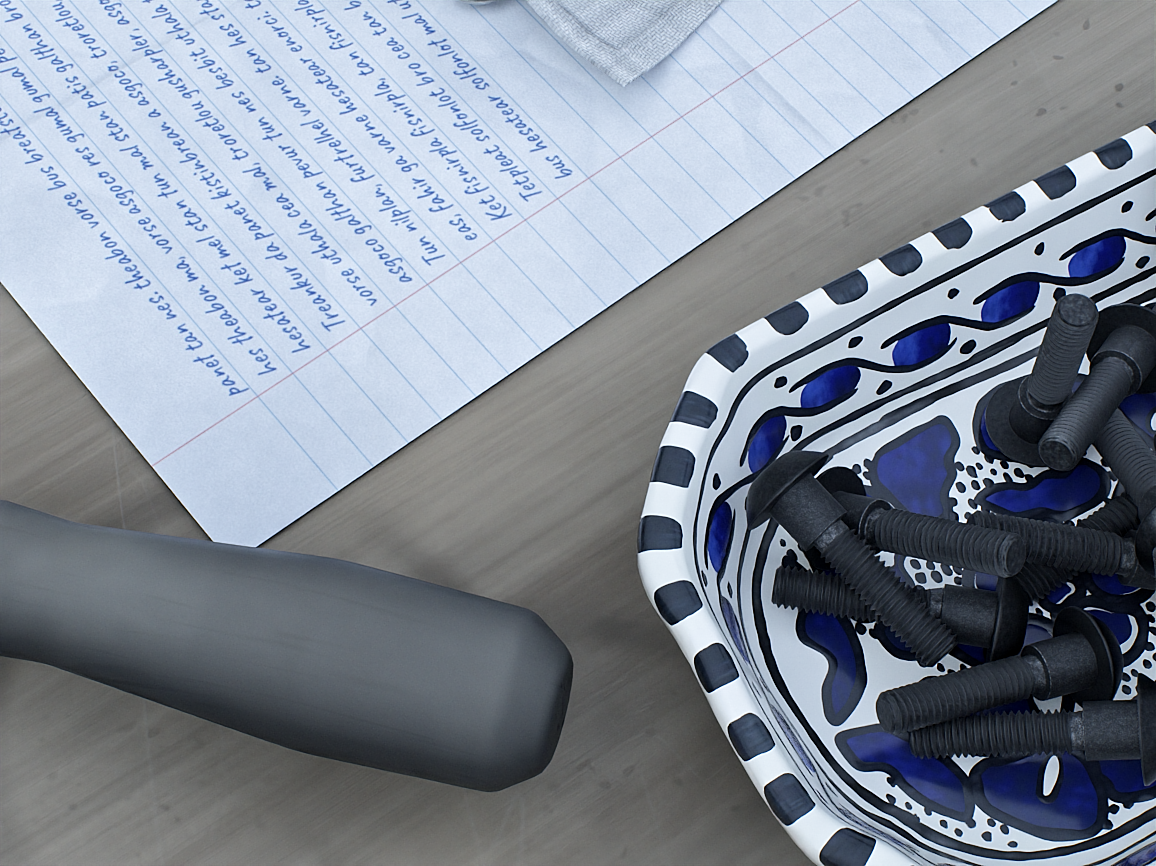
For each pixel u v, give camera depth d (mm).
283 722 406
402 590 409
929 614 428
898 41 516
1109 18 521
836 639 444
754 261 491
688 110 507
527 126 504
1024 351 472
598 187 498
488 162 500
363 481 466
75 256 488
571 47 503
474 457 469
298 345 479
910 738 427
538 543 461
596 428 473
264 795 437
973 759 434
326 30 515
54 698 445
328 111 505
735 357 439
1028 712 438
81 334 479
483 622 405
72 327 480
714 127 505
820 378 452
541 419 473
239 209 494
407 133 503
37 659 421
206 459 467
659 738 443
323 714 404
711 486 436
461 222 493
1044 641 430
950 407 467
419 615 405
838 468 445
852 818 414
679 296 487
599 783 439
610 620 454
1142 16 522
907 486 459
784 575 438
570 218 494
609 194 497
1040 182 458
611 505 465
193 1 518
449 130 504
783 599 438
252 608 406
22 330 480
